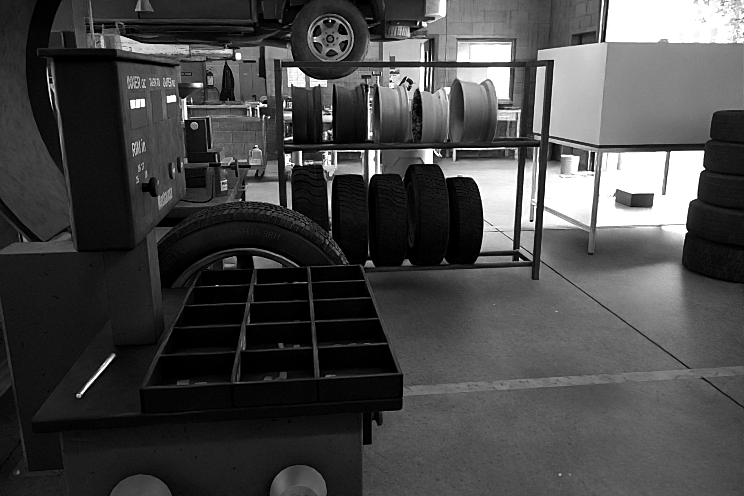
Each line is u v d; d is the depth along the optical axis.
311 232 1.599
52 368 1.376
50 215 1.582
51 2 1.709
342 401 0.973
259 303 1.286
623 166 9.751
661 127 4.831
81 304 1.347
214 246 1.560
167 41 7.414
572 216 5.391
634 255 5.030
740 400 2.748
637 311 3.810
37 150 1.718
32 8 1.677
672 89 4.765
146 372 1.068
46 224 1.531
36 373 1.374
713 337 3.422
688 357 3.176
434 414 2.639
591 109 4.886
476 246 4.226
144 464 1.002
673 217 5.342
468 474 2.236
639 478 2.211
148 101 1.048
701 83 4.786
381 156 6.523
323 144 4.062
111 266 1.135
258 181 8.803
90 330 1.364
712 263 4.388
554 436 2.473
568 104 5.274
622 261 4.864
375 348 1.081
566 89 5.300
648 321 3.652
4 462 2.322
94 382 1.033
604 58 4.662
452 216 4.635
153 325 1.172
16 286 1.321
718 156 4.325
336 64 4.279
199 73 15.289
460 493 2.133
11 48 1.624
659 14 11.307
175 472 1.012
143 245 1.132
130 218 0.924
